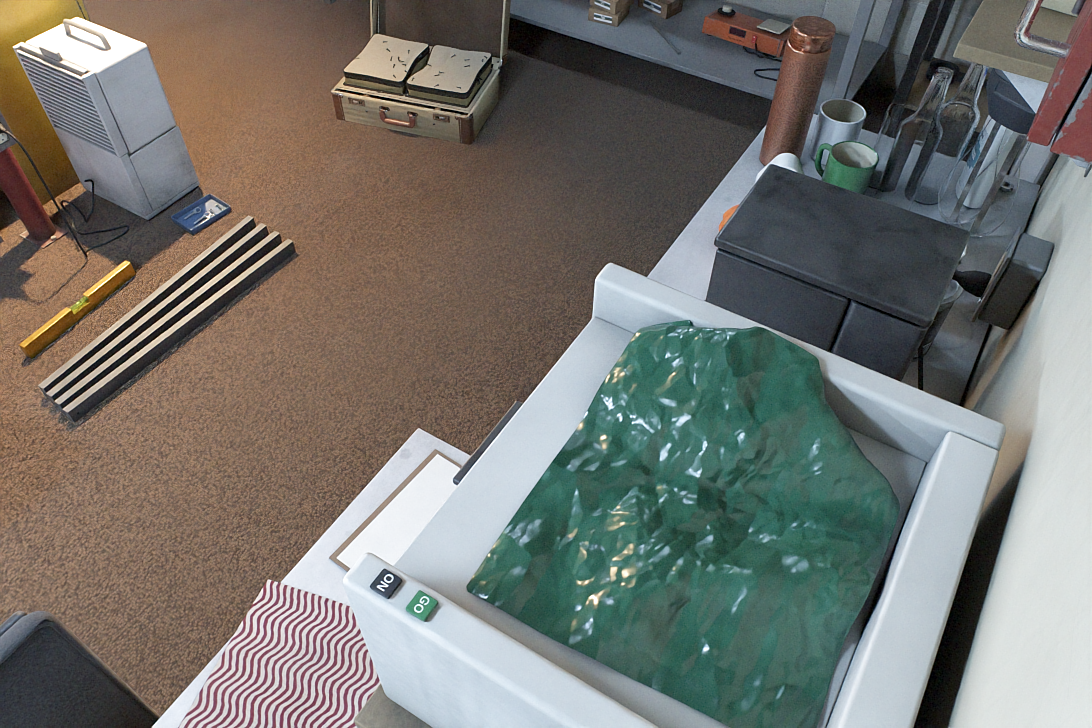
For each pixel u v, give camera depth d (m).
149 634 1.866
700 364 0.697
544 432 0.705
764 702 0.557
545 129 3.155
